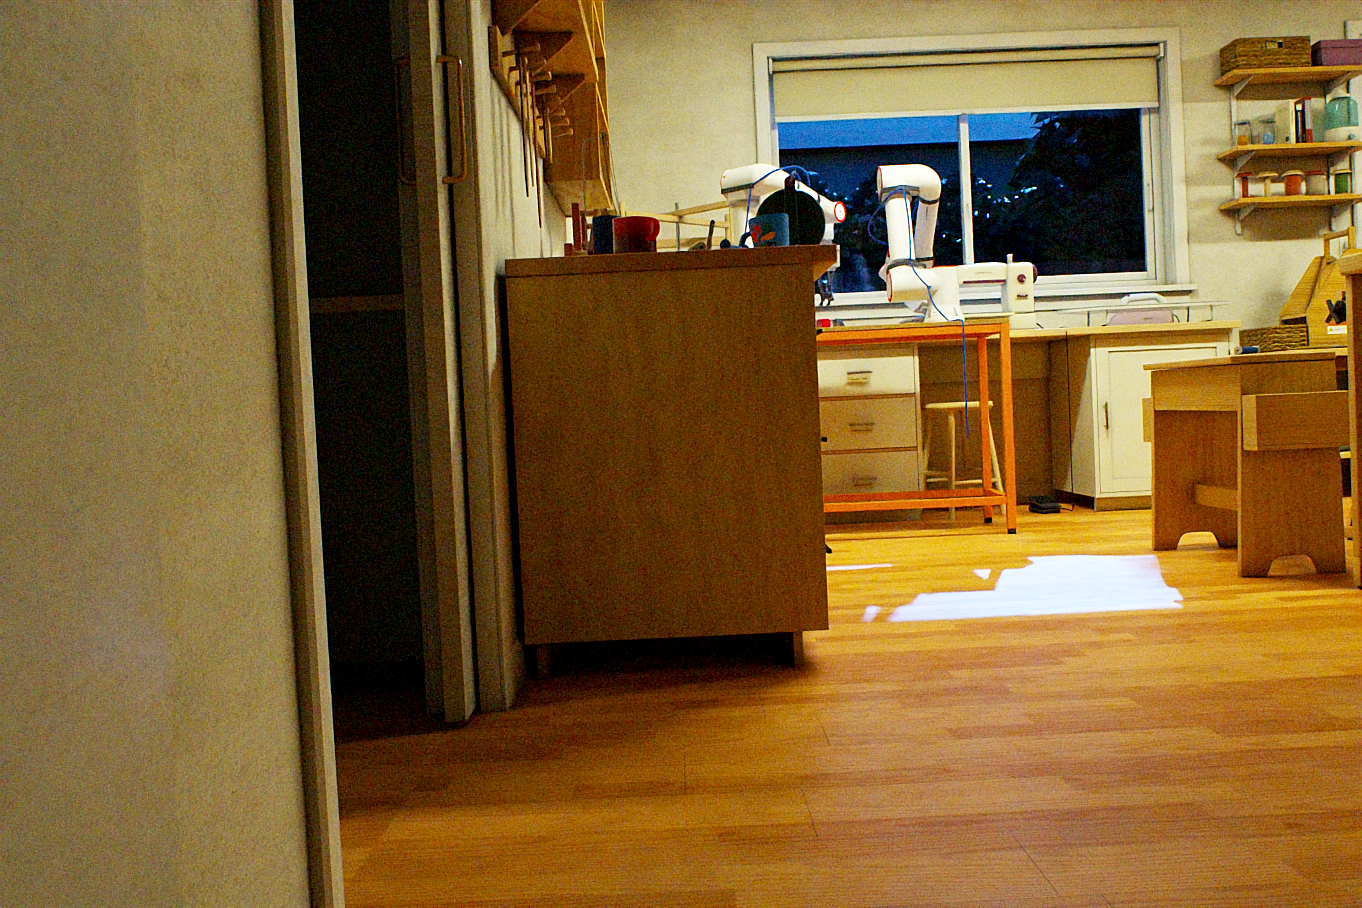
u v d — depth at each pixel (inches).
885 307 215.15
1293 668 83.15
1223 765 62.93
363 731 78.41
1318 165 215.06
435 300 77.27
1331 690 76.75
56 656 13.36
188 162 32.66
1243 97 214.59
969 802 59.35
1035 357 214.26
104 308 14.90
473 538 81.75
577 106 126.81
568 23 104.79
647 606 91.05
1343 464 216.91
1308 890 46.88
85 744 13.90
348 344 88.13
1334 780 59.57
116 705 14.72
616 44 213.84
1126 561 138.03
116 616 14.84
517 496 90.73
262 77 39.03
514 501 93.53
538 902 49.66
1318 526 122.67
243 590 35.34
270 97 39.20
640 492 90.76
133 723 15.14
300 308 39.99
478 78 81.74
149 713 15.61
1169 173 215.42
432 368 77.42
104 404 14.79
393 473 88.47
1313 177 208.66
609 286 90.22
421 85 76.80
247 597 35.63
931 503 169.98
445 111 80.89
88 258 14.54
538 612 91.04
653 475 90.72
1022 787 61.19
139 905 15.02
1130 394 192.92
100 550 14.51
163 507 30.11
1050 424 216.45
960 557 148.29
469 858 54.98
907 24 213.92
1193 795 58.59
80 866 13.62
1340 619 99.00
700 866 52.78
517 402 90.49
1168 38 213.77
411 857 55.40
